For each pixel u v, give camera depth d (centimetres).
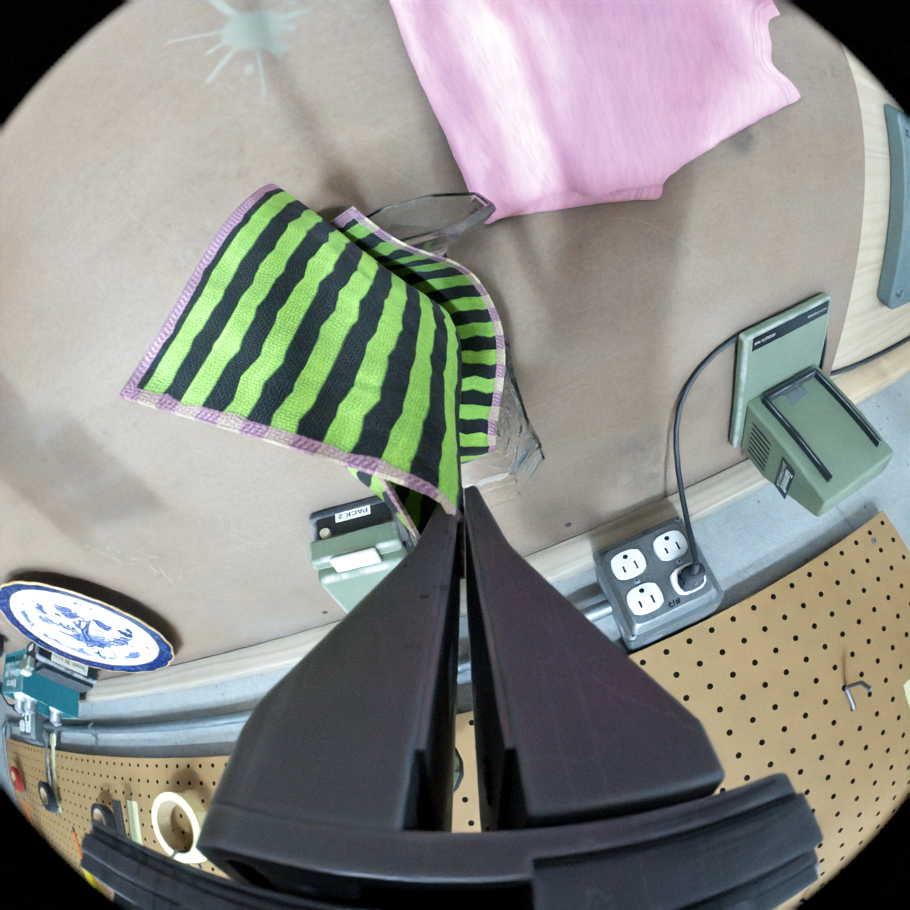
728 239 25.8
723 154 21.0
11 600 33.5
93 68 9.8
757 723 30.3
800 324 30.6
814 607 34.2
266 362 10.0
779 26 12.7
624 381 33.8
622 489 44.9
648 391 35.2
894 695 24.3
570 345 30.2
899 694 24.0
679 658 37.1
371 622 5.8
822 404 32.8
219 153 16.5
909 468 38.6
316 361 10.3
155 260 19.3
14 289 16.4
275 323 10.5
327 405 9.7
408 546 36.0
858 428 29.9
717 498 45.8
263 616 48.2
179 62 12.2
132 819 38.3
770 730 29.3
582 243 24.7
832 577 35.0
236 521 35.4
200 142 15.8
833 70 14.3
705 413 39.2
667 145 18.9
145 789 41.7
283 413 9.3
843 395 32.1
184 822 37.8
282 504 35.2
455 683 8.4
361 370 10.5
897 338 46.2
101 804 38.4
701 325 31.2
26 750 49.0
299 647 51.2
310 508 36.3
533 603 6.2
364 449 9.2
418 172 19.9
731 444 42.3
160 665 49.3
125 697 54.5
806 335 31.9
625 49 14.8
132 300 20.3
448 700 6.7
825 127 18.8
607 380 33.4
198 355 9.8
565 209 22.9
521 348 29.5
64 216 15.3
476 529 8.3
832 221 25.2
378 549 32.5
